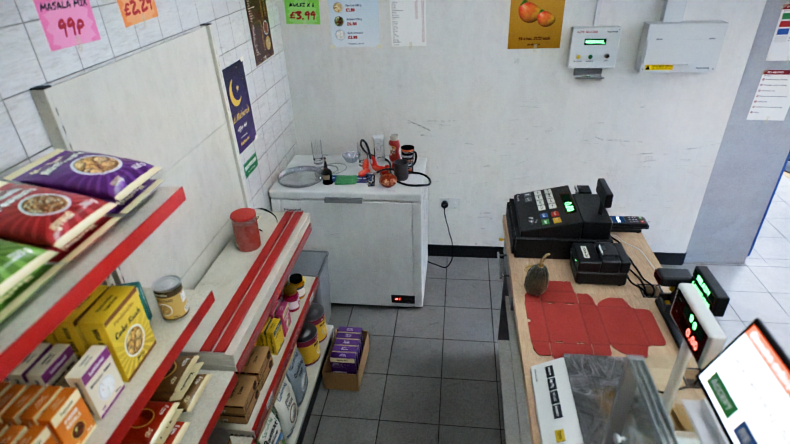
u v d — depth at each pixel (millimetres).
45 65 1308
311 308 2777
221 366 1724
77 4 1410
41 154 1304
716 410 861
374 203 2826
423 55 2994
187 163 1966
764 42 2781
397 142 3049
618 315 1780
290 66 3123
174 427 1459
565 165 3249
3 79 1189
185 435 1475
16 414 983
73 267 1012
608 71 2919
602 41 2783
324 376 2634
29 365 1077
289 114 3218
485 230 3573
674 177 3205
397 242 2945
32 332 860
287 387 2252
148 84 1703
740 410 816
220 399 1583
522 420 1980
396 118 3218
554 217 2075
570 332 1714
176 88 1873
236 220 2141
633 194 3298
